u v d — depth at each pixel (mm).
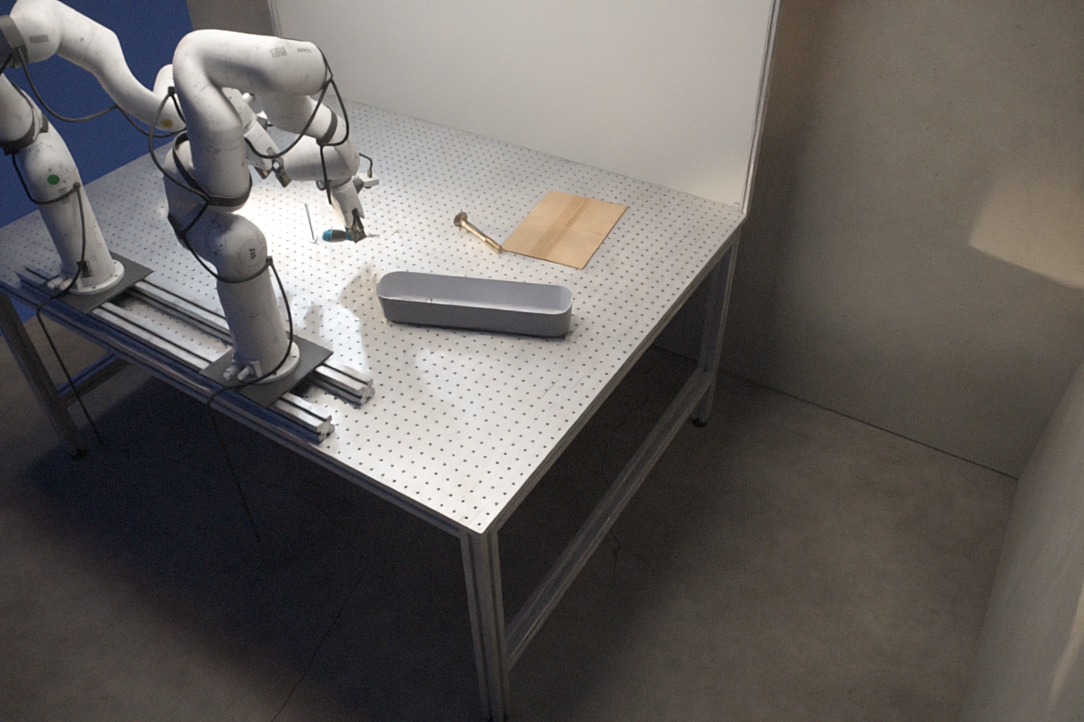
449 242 1975
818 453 2434
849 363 2428
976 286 2089
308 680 1912
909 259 2146
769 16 1750
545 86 2182
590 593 2086
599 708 1857
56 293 1762
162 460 2436
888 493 2316
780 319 2471
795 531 2222
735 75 1887
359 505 2305
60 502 2315
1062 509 1619
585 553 1903
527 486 1470
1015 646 1554
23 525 2253
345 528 2245
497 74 2242
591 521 1968
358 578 2124
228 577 2127
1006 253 2000
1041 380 2135
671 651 1962
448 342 1696
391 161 2287
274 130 2446
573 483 2359
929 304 2187
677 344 2745
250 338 1486
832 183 2142
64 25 1427
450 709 1859
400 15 2302
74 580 2118
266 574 2134
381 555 2178
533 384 1598
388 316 1732
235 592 2093
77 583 2111
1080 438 1708
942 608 2035
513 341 1696
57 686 1895
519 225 2023
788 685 1891
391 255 1936
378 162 2283
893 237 2135
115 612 2047
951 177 1969
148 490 2348
